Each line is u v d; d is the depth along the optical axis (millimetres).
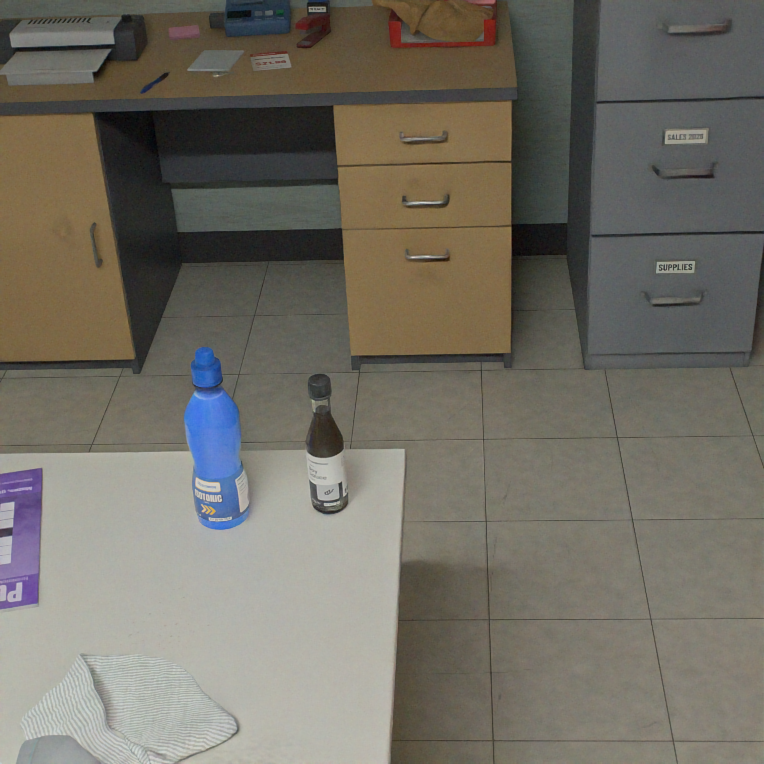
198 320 3595
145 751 1269
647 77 2864
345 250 3135
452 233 3098
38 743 1282
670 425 3058
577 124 3373
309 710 1342
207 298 3701
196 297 3710
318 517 1613
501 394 3206
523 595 2583
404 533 2765
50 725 1313
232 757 1293
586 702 2335
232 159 3606
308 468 1593
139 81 3035
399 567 1530
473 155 2994
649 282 3124
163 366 3395
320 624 1450
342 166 3027
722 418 3073
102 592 1513
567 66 3535
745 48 2821
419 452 3014
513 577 2630
